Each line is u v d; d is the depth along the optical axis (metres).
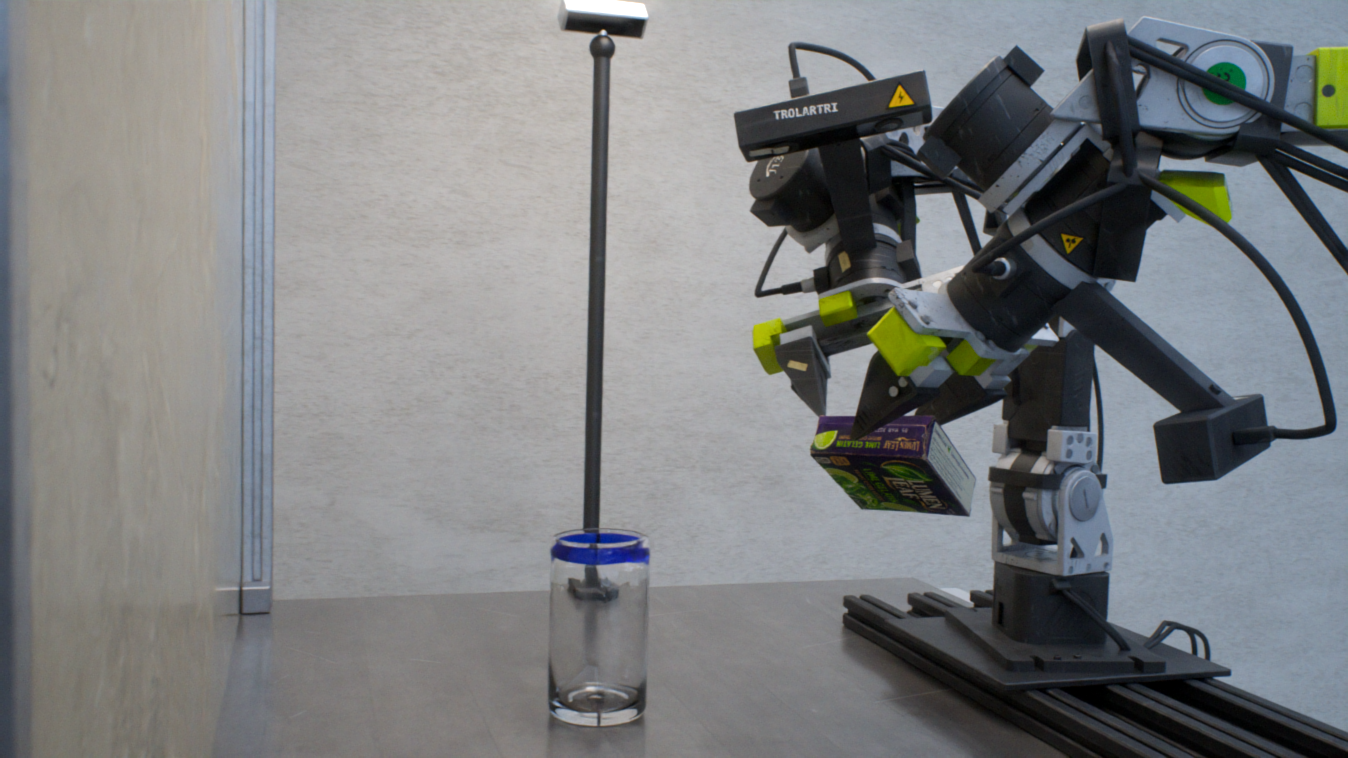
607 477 1.823
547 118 1.761
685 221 1.827
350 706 0.962
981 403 0.739
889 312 0.645
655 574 1.853
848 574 1.938
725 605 1.339
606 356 1.809
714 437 1.863
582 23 1.303
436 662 1.090
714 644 1.176
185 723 0.653
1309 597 2.181
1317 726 0.882
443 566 1.767
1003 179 0.639
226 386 0.988
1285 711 0.912
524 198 1.761
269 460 1.266
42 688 0.289
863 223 0.862
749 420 1.876
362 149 1.697
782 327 0.867
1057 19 1.967
